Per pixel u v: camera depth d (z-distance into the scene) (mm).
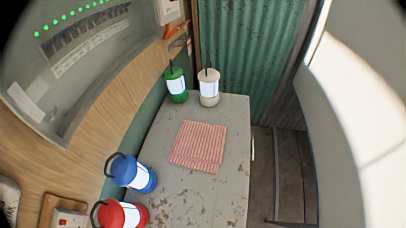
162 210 365
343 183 327
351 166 308
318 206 442
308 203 1051
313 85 616
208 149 481
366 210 187
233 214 363
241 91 1203
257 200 1119
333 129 441
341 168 358
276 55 839
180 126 543
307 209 1017
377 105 213
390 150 156
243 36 771
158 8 286
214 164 453
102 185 282
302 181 1192
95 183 256
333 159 415
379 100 203
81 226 153
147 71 454
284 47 776
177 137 513
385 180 154
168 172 439
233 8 613
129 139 434
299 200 1081
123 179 264
